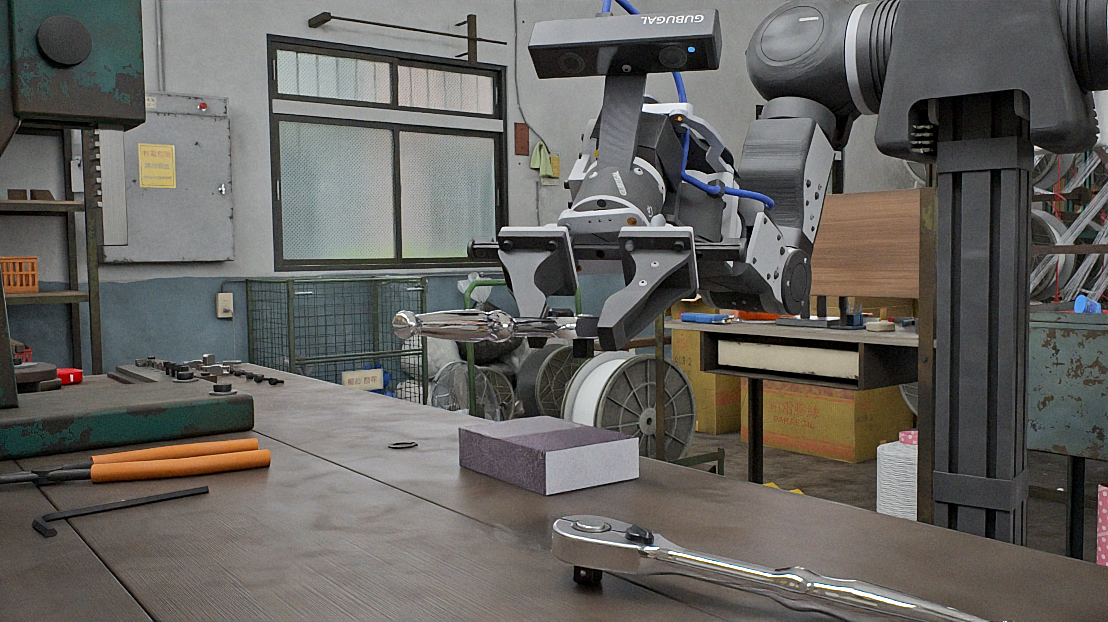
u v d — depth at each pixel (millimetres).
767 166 827
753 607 360
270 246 4871
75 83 697
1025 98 745
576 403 3192
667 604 365
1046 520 3448
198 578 403
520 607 364
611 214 567
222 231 4567
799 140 816
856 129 7855
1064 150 767
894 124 779
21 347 2329
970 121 770
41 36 673
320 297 4999
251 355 4776
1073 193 4228
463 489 551
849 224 2254
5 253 4148
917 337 2147
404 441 699
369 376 4581
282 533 467
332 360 4463
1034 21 709
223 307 4693
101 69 707
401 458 640
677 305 5376
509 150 5749
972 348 779
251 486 566
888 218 2169
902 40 771
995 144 758
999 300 764
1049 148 751
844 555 421
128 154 4295
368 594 380
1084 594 369
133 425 697
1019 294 773
